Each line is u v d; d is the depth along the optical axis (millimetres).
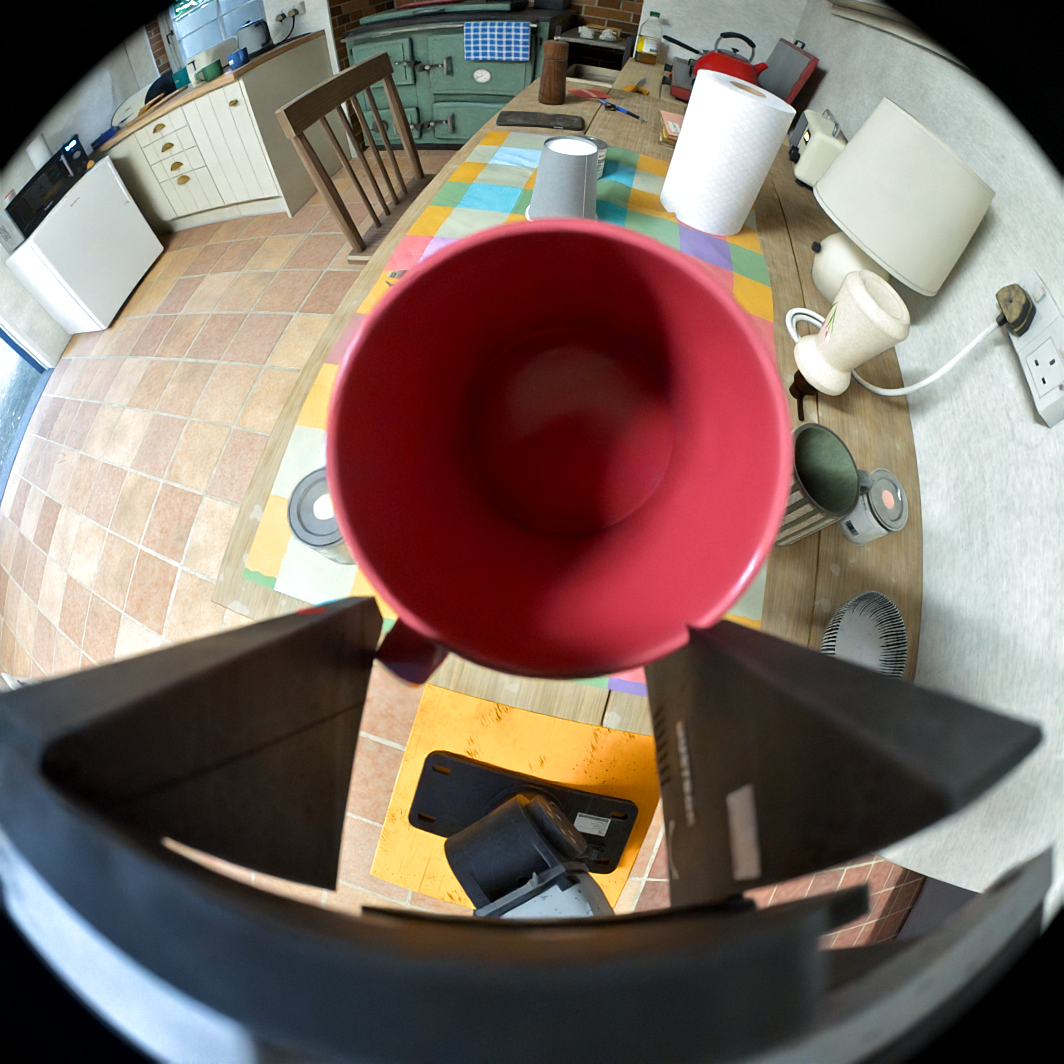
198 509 1121
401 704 1030
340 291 1328
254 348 1263
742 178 369
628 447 159
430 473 124
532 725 362
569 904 182
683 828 67
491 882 203
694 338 86
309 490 305
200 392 1218
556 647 89
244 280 1352
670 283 69
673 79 671
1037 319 155
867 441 407
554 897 186
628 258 67
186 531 1102
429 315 82
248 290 1336
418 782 337
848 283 255
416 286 67
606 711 333
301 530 295
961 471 333
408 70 1060
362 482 85
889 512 326
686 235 466
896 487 332
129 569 1059
